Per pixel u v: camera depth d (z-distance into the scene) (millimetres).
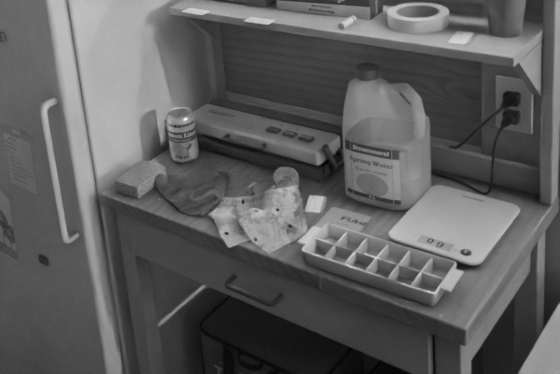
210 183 1765
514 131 1639
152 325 1924
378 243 1488
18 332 2235
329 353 1887
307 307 1517
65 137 1817
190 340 2219
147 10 1947
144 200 1776
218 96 2084
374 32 1580
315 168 1757
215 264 1656
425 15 1622
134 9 1913
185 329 2197
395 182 1592
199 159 1921
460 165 1702
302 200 1697
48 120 1842
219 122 1928
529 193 1618
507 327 1782
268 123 1890
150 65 1976
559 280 1668
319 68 2044
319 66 2042
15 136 1952
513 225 1525
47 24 1740
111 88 1884
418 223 1538
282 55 2111
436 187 1648
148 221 1743
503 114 1615
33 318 2155
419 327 1342
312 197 1702
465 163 1693
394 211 1617
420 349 1369
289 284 1531
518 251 1451
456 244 1463
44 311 2106
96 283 1919
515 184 1632
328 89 2045
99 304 1935
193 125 1889
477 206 1567
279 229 1588
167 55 2019
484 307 1336
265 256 1536
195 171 1817
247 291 1615
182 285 2166
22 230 2061
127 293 2004
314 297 1498
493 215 1533
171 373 2172
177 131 1880
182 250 1714
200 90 2132
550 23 1468
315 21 1682
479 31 1517
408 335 1378
